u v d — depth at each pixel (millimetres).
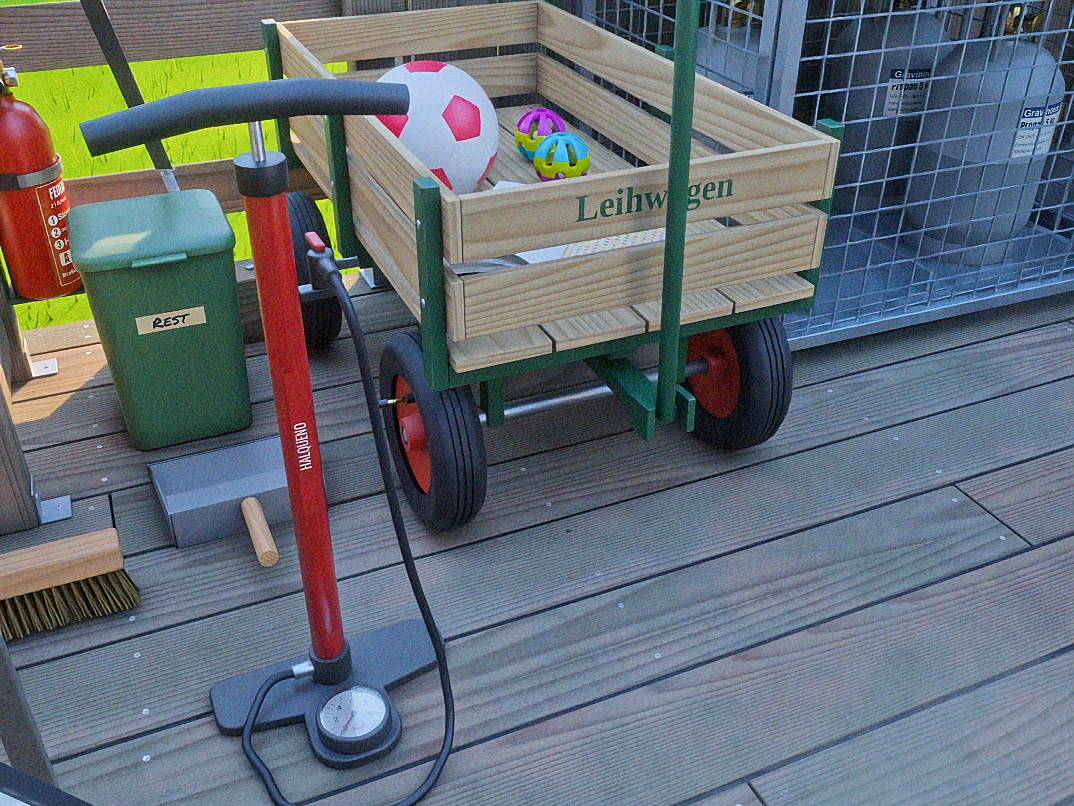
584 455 1514
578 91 1740
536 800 1018
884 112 2017
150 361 1437
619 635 1208
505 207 1046
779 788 1032
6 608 1172
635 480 1464
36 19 1590
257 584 1278
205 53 1714
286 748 1070
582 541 1351
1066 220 2095
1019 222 1897
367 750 1049
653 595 1266
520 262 1278
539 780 1038
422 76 1370
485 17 1787
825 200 1243
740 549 1343
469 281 1073
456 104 1365
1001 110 1769
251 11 1710
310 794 1023
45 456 1504
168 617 1229
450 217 1026
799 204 1256
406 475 1391
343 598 1258
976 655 1184
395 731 1071
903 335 1828
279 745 1073
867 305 1800
